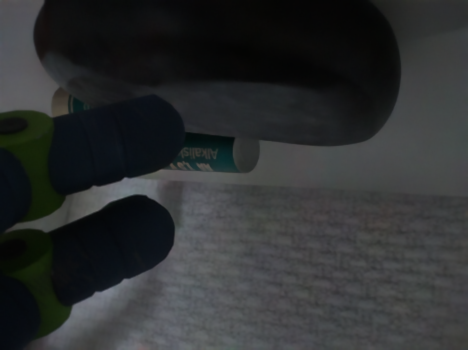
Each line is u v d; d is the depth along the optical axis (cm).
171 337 37.9
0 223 15.4
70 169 16.3
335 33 18.3
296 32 18.2
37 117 16.6
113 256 16.8
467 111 24.8
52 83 30.7
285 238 36.7
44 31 20.8
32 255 16.3
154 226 17.2
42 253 16.3
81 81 21.3
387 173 31.2
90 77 20.8
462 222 33.0
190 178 37.8
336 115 19.8
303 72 18.4
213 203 39.2
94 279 16.8
